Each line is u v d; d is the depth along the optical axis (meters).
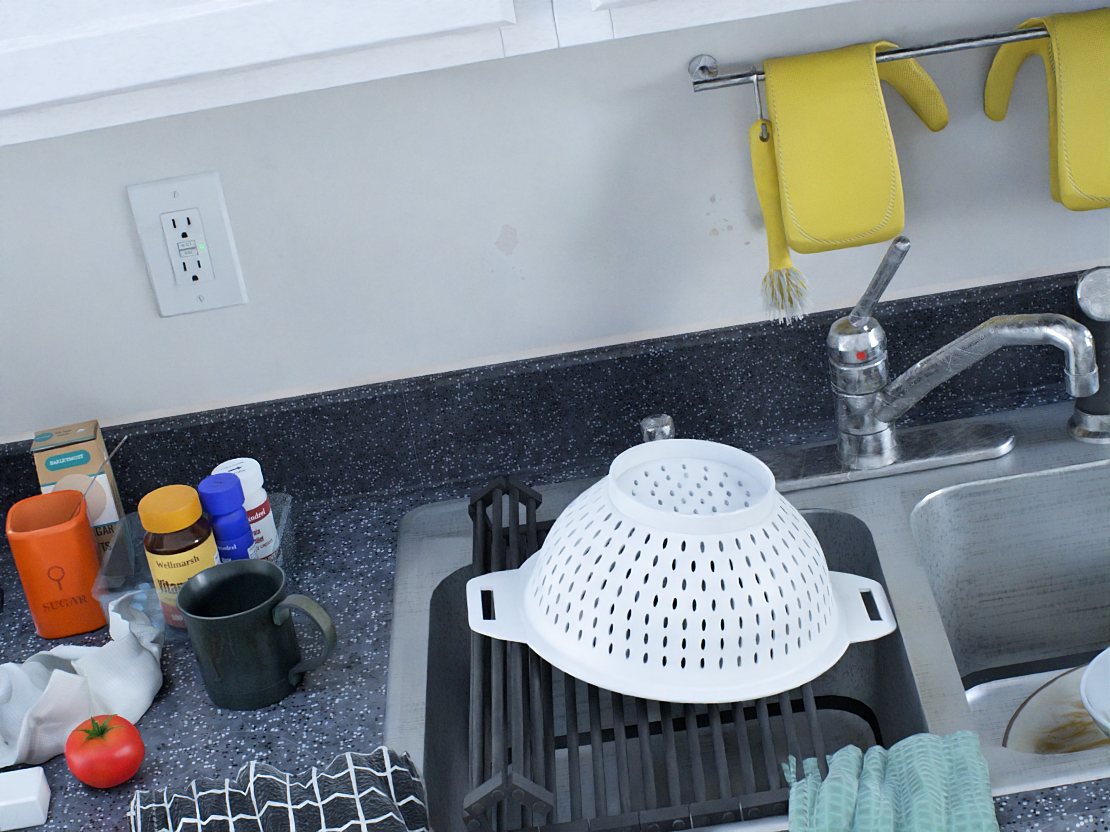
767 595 1.617
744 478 1.696
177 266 1.933
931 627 1.681
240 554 1.855
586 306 1.967
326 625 1.700
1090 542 1.888
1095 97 1.815
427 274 1.950
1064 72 1.812
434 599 1.849
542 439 1.999
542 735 1.573
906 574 1.753
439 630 1.850
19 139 1.571
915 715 1.639
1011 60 1.860
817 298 1.969
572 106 1.886
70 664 1.805
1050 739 1.841
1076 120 1.818
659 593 1.603
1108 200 1.850
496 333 1.976
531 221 1.931
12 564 2.014
